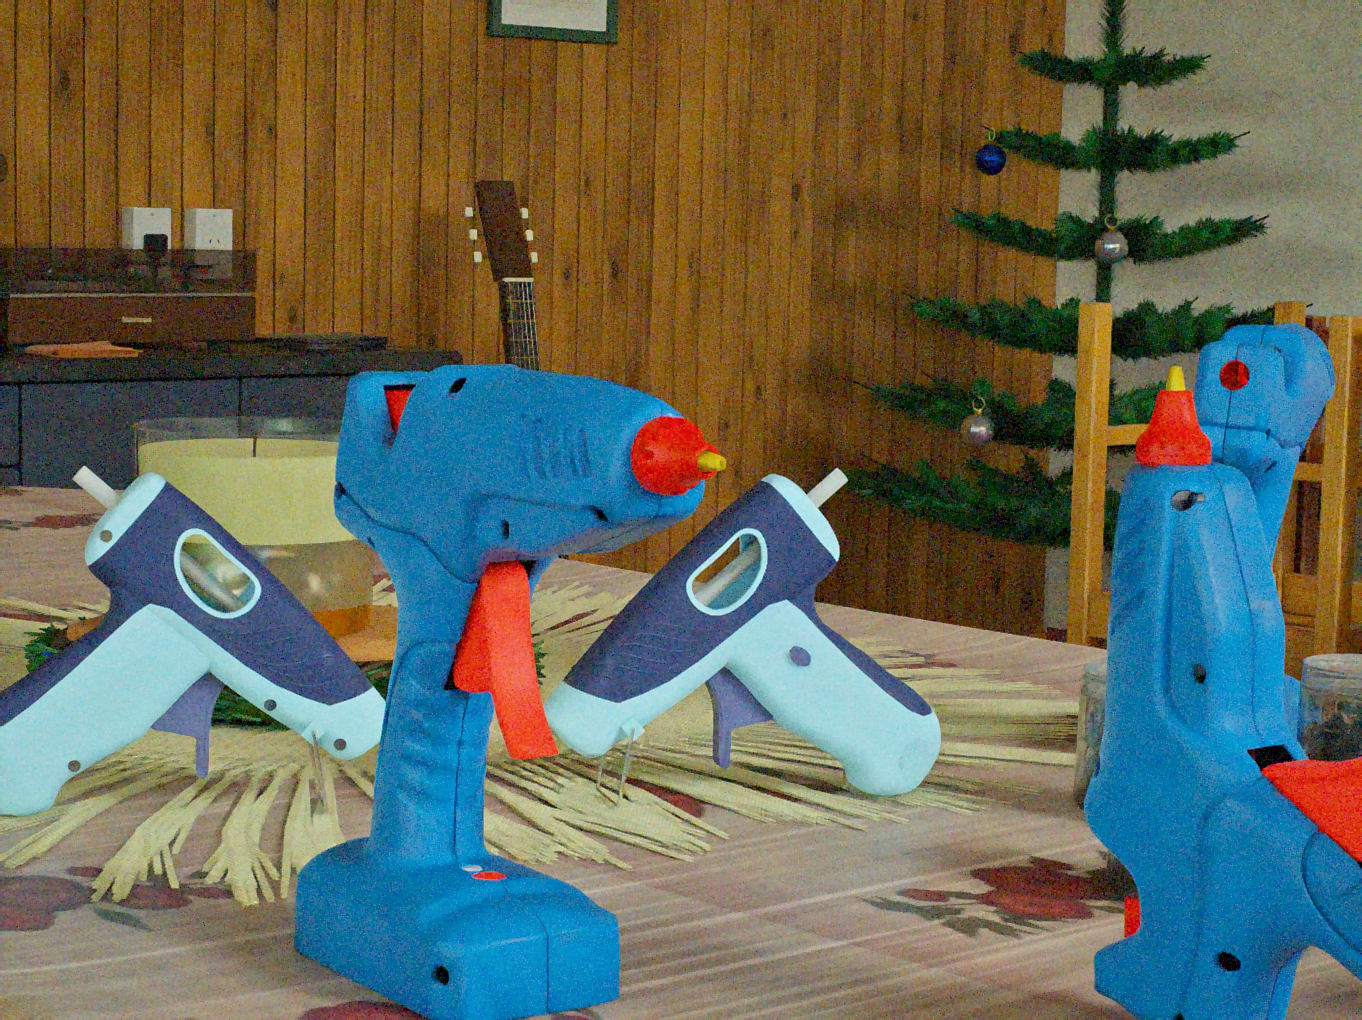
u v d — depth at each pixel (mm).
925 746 1202
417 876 904
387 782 919
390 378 928
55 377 3960
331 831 1116
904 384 5662
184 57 4745
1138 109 6094
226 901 1007
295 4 4881
